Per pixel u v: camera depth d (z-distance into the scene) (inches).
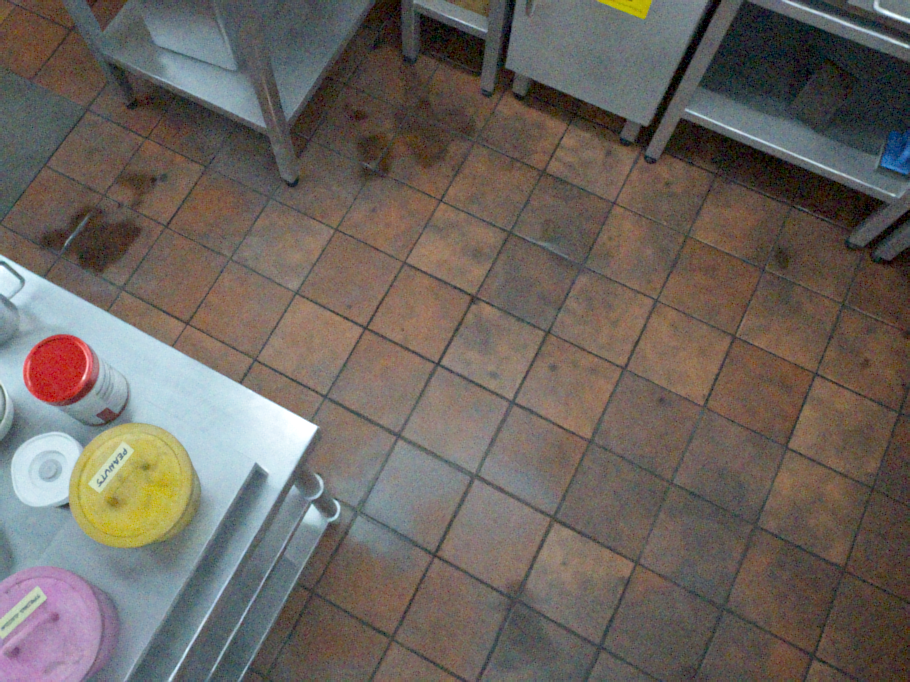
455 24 76.03
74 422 39.51
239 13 57.49
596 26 66.71
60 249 79.58
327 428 72.59
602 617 66.40
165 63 74.95
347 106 83.86
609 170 80.23
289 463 38.43
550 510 69.43
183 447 31.99
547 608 66.79
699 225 77.84
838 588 66.53
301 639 66.68
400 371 74.09
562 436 71.51
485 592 67.37
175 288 77.71
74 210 80.98
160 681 35.43
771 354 73.34
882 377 72.18
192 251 78.96
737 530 68.28
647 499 69.41
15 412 39.80
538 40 71.61
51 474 34.54
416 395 73.29
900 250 72.52
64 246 79.68
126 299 77.52
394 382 73.76
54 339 35.57
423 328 75.41
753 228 77.53
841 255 76.23
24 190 82.56
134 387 39.99
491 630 66.37
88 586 30.36
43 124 84.54
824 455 70.09
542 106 82.96
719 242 77.18
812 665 64.60
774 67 72.28
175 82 74.20
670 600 66.62
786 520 68.38
